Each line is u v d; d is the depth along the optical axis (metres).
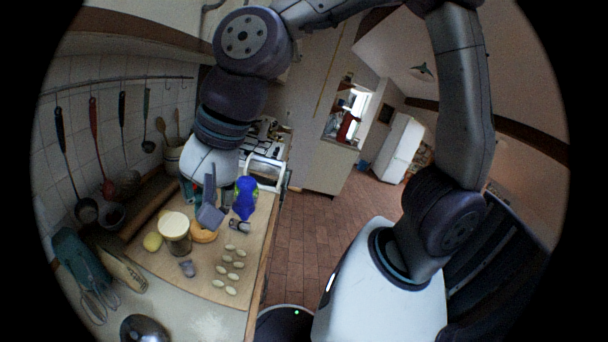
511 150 1.151
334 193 2.451
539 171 0.626
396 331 0.100
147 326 0.114
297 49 0.737
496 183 1.982
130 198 0.398
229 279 0.328
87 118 0.182
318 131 2.062
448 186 0.146
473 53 0.077
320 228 1.880
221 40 0.098
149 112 0.445
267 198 0.679
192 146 0.143
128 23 0.076
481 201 0.111
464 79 0.093
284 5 0.091
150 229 0.339
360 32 2.168
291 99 1.899
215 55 0.104
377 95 3.846
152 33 0.122
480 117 0.098
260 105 0.144
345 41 1.576
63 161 0.119
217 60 0.106
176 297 0.236
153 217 0.377
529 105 0.509
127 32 0.083
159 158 0.581
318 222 1.969
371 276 0.173
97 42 0.067
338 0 0.088
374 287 0.157
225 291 0.295
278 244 1.500
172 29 0.153
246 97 0.125
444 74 0.114
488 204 0.160
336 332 0.104
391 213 2.644
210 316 0.235
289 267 1.295
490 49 0.634
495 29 0.414
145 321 0.120
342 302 0.135
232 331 0.222
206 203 0.111
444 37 0.090
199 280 0.291
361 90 5.105
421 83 2.447
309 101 1.907
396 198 3.286
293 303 0.987
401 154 3.497
